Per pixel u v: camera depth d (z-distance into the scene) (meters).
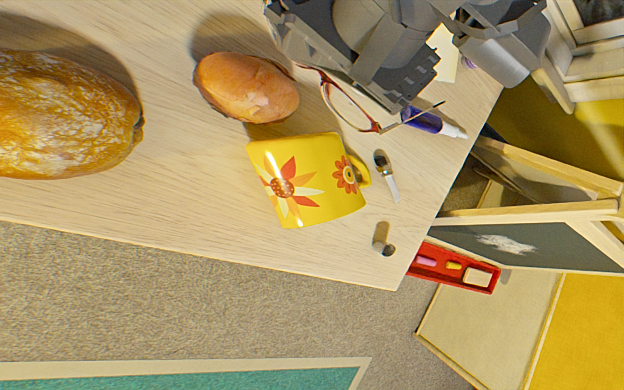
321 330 0.967
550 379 0.923
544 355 0.940
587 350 0.965
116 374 0.648
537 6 0.201
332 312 0.988
